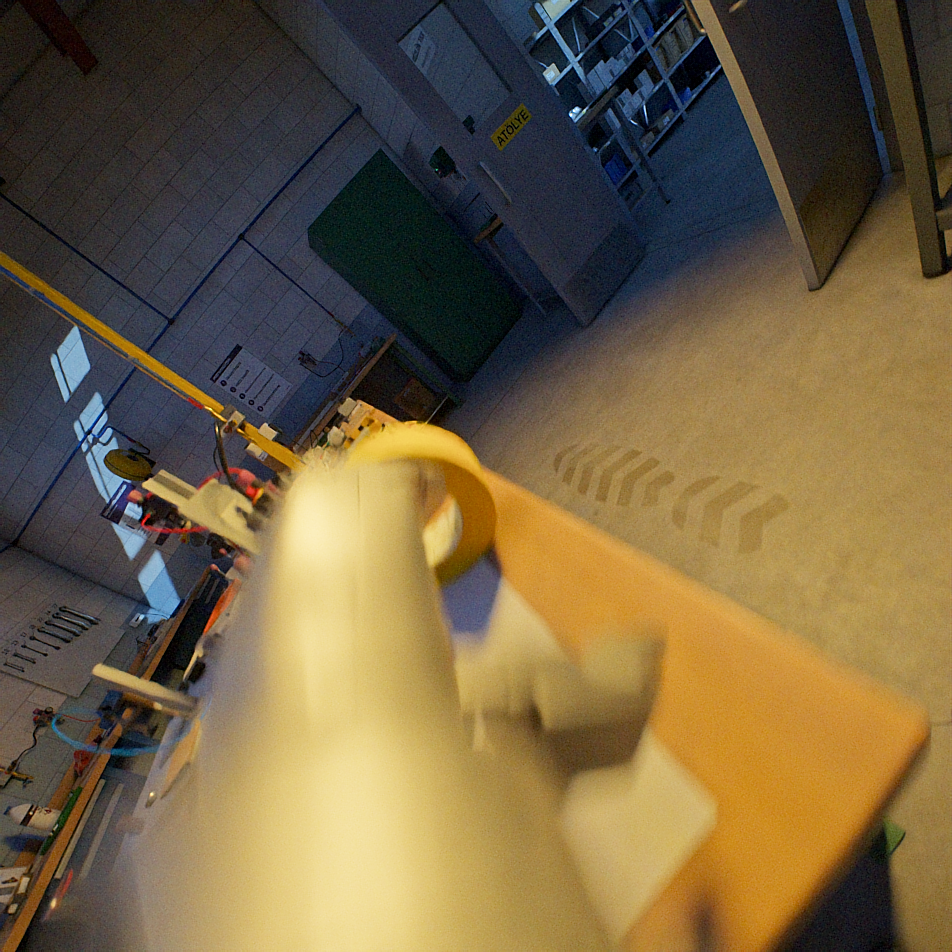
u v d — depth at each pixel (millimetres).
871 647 672
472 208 3289
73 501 2993
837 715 113
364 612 56
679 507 1192
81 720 2168
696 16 882
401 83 1695
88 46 2252
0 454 2697
